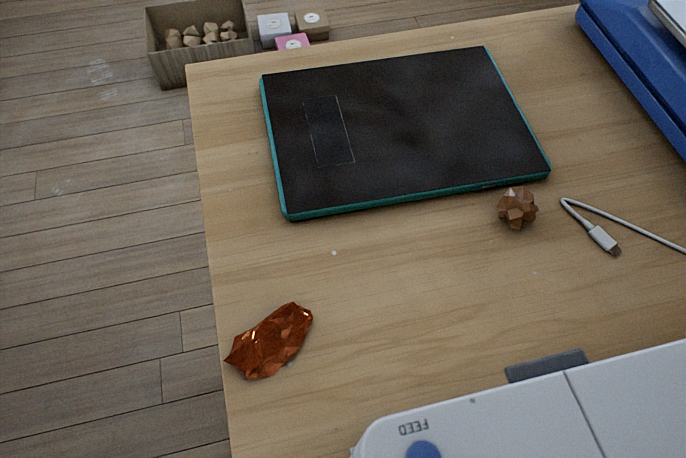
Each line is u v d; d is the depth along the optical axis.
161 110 1.687
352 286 0.389
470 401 0.198
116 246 1.410
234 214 0.424
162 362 1.238
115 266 1.377
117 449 1.134
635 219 0.424
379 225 0.419
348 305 0.381
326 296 0.385
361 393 0.347
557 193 0.438
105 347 1.257
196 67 0.519
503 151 0.447
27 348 1.254
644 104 0.477
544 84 0.509
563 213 0.427
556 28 0.556
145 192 1.508
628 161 0.457
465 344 0.366
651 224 0.422
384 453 0.188
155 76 1.773
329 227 0.418
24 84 1.747
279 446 0.328
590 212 0.427
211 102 0.492
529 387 0.201
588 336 0.370
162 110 1.687
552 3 2.013
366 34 1.903
